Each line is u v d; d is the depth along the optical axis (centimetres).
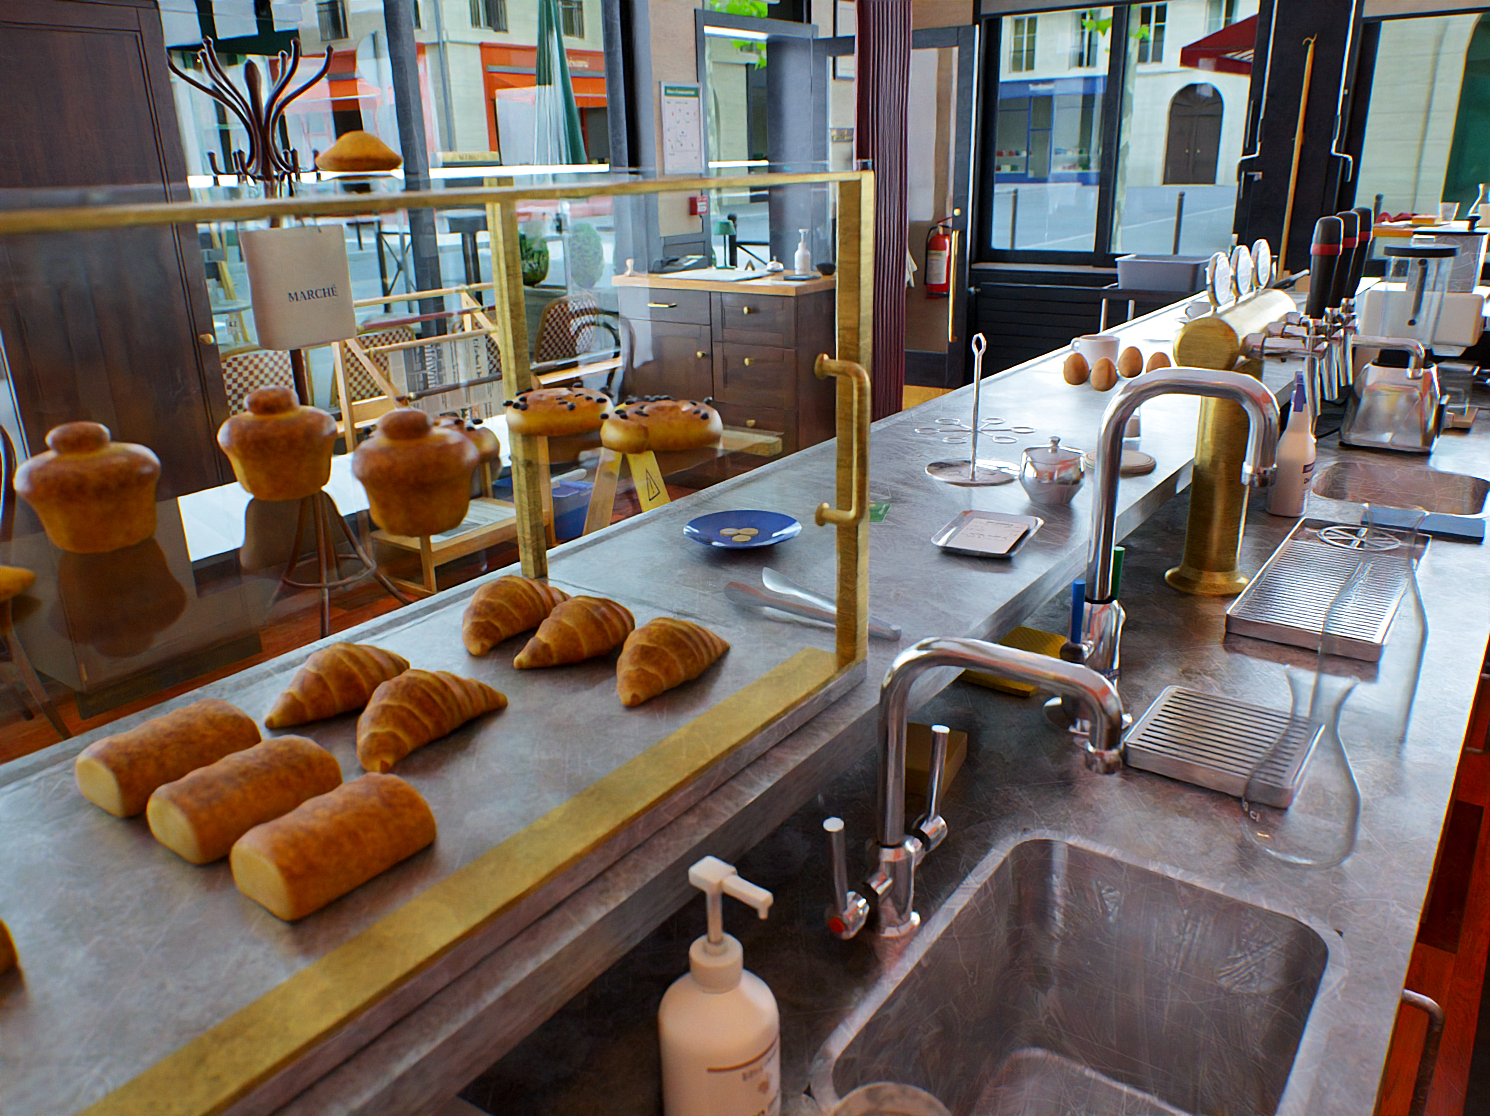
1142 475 160.8
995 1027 110.2
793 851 107.1
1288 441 196.2
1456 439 246.3
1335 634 144.5
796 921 97.3
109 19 298.0
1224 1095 104.2
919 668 86.5
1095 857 105.9
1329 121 582.6
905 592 120.5
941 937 95.4
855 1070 85.4
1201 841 107.0
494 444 89.3
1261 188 610.6
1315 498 208.4
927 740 120.5
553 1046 84.3
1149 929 104.4
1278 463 196.5
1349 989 87.9
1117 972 107.6
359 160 77.7
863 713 94.8
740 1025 70.2
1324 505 204.2
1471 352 315.6
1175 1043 105.9
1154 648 148.2
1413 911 96.6
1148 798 114.3
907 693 89.0
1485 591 163.9
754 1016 70.9
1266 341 144.5
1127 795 114.9
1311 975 95.0
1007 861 106.0
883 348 518.8
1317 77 580.2
